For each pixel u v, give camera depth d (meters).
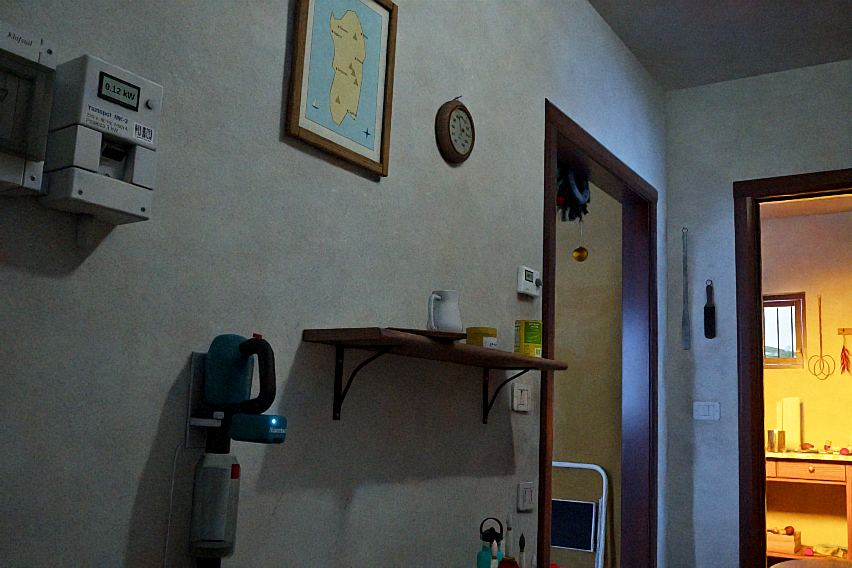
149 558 1.308
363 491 1.794
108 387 1.263
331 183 1.757
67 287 1.212
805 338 6.143
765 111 3.698
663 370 3.711
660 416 3.639
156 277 1.353
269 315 1.576
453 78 2.227
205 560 1.342
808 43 3.398
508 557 1.984
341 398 1.721
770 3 3.090
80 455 1.215
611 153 3.226
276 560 1.554
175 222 1.393
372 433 1.833
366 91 1.859
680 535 3.622
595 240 3.926
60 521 1.180
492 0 2.453
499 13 2.488
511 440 2.403
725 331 3.652
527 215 2.576
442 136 2.123
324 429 1.695
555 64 2.836
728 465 3.555
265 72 1.601
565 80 2.905
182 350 1.391
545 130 2.723
